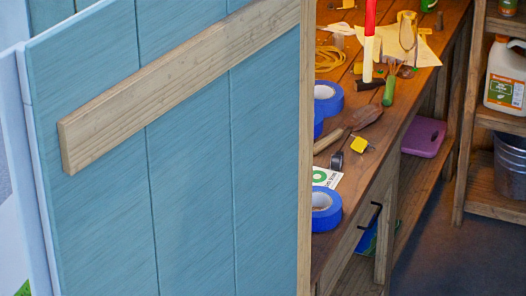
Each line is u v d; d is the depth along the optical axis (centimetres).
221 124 182.7
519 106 393.5
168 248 182.5
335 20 382.1
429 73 352.4
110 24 150.8
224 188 190.5
